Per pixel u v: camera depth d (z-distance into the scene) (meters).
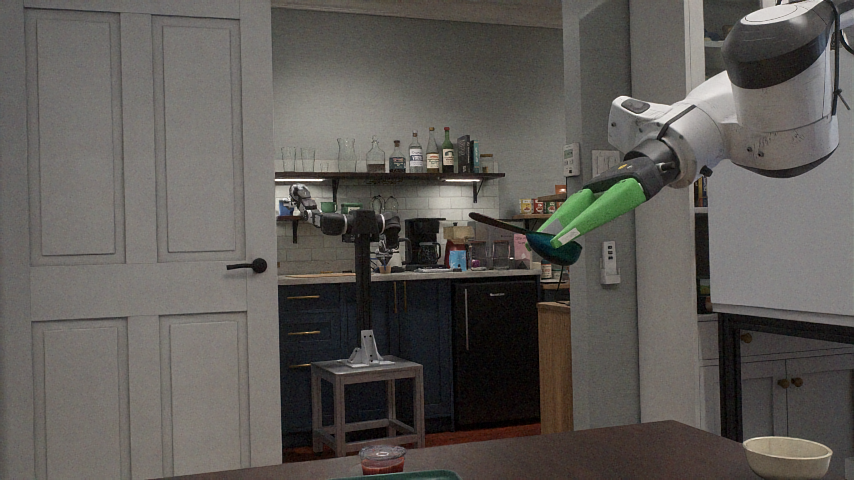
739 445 1.094
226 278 2.640
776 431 2.569
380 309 4.087
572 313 2.819
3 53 2.454
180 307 2.596
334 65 4.597
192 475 1.018
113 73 2.558
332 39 4.595
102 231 2.535
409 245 4.446
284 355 3.914
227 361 2.643
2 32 2.454
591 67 2.738
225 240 2.646
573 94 2.773
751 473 0.963
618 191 0.765
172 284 2.590
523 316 4.312
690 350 2.480
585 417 2.745
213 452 2.626
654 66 2.631
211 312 2.637
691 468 0.991
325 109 4.576
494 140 4.920
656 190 0.783
